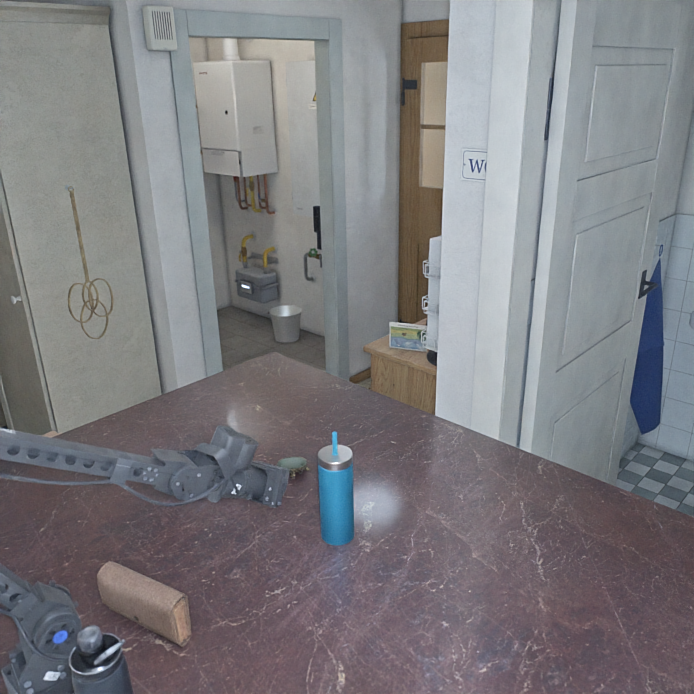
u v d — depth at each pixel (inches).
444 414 78.87
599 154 72.61
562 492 61.10
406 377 95.92
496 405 72.50
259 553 54.17
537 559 52.78
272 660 44.19
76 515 59.45
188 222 115.96
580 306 79.47
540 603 48.41
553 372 78.21
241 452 43.69
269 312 189.56
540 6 57.88
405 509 59.23
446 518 57.90
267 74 174.26
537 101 61.58
